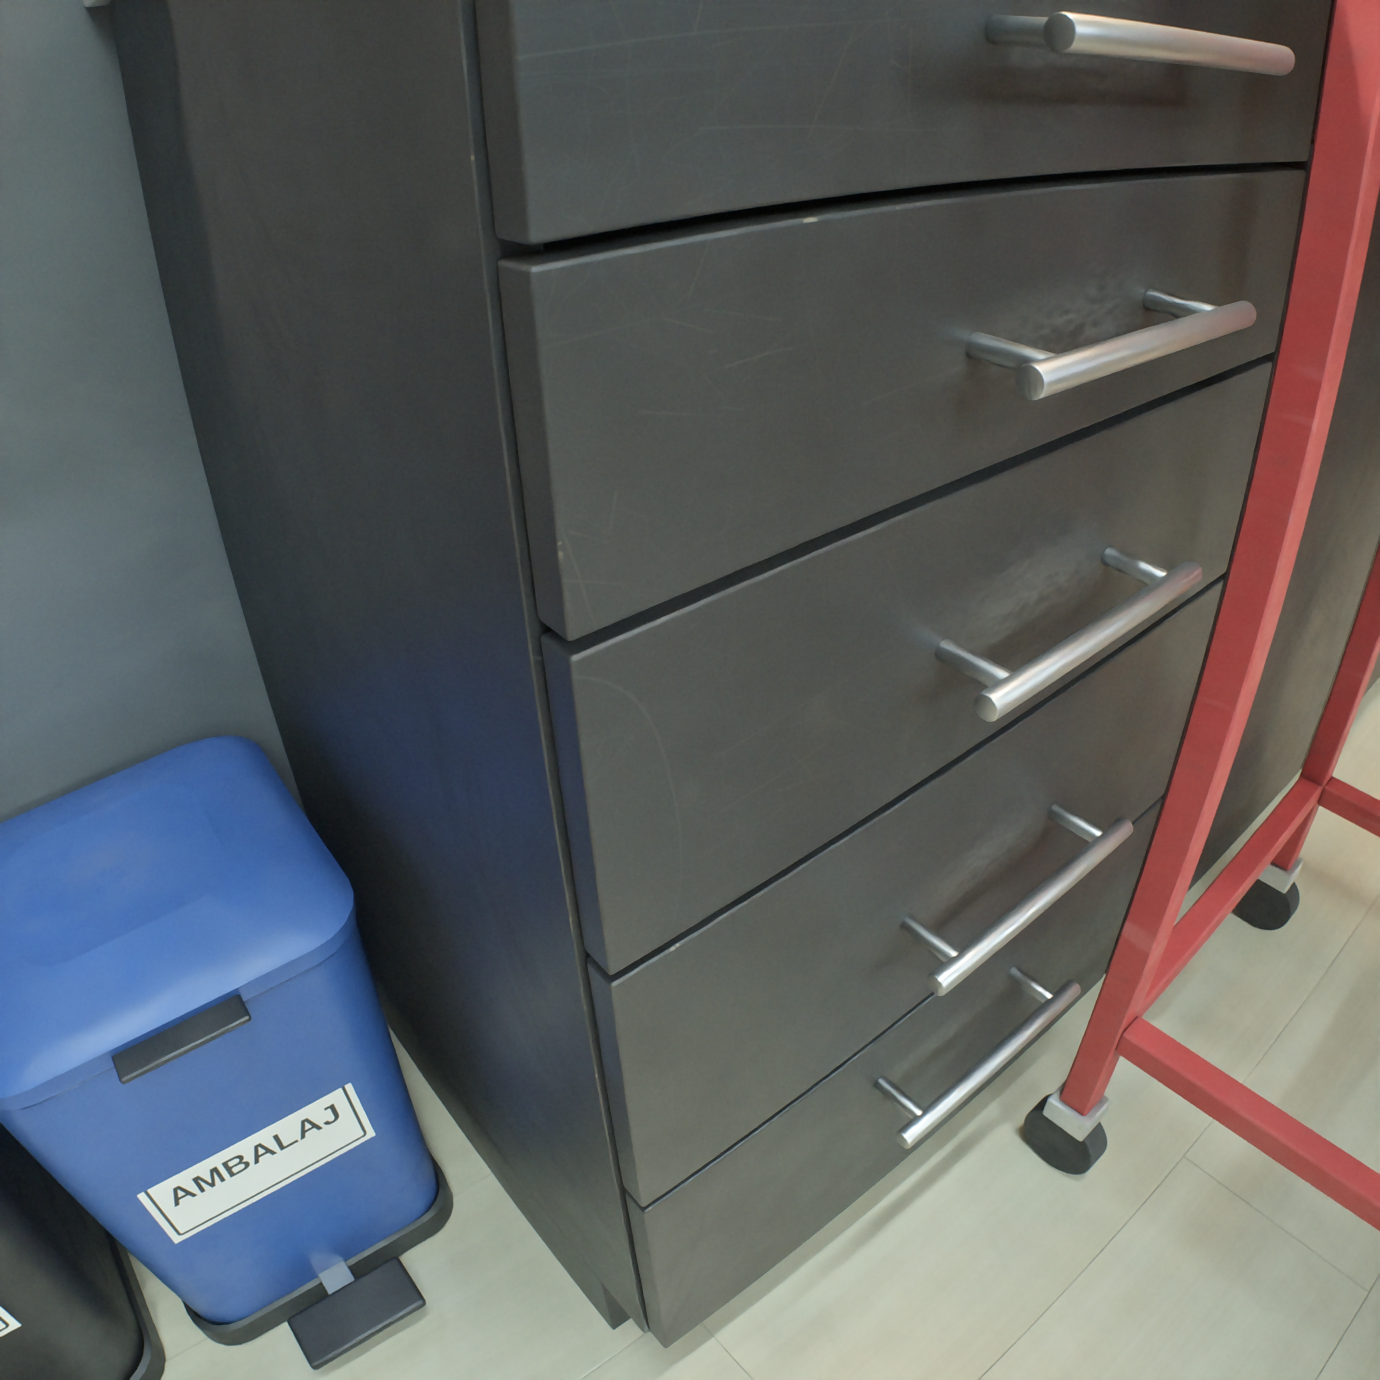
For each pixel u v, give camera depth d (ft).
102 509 2.082
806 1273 2.380
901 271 1.018
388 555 1.256
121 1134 1.678
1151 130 1.199
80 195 1.774
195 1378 2.098
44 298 1.816
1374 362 2.193
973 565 1.338
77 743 2.254
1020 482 1.329
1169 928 2.050
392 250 0.926
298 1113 1.963
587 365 0.831
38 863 1.878
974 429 1.213
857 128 0.898
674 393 0.902
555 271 0.774
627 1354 2.210
